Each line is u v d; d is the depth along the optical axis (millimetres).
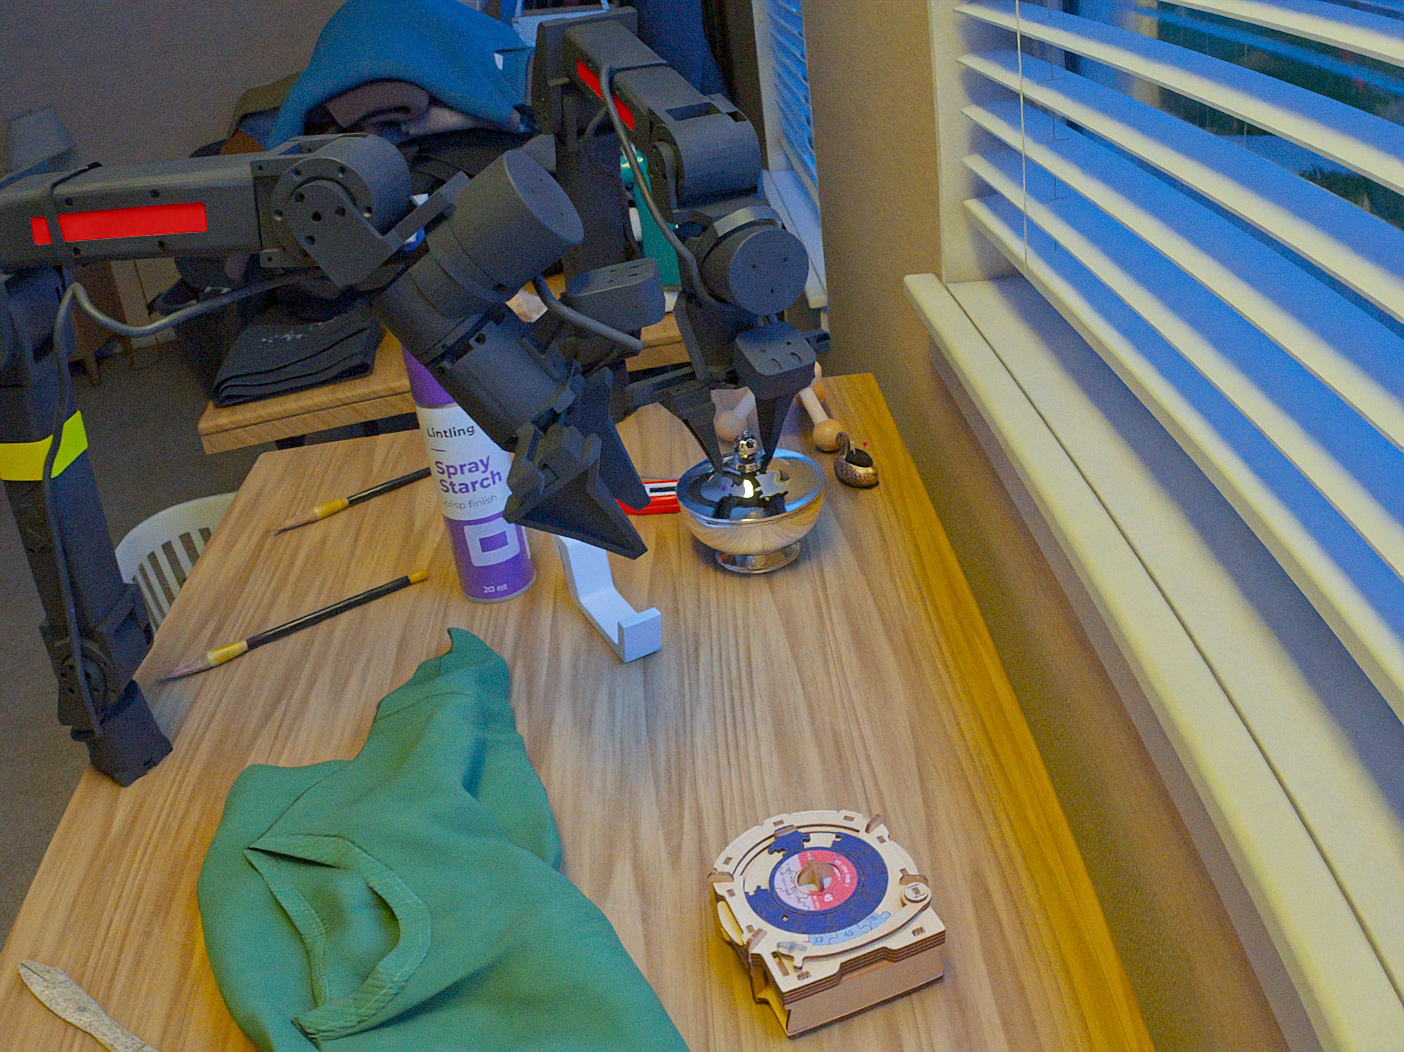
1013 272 965
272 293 1818
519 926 557
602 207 1044
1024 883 627
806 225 2212
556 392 607
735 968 599
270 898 609
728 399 1238
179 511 1988
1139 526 604
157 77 3698
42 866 694
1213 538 586
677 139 761
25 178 570
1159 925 592
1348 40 324
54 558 670
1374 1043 312
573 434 588
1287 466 485
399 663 878
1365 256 368
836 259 1673
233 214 546
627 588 939
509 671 856
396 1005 532
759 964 555
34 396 611
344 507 1111
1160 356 604
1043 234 808
